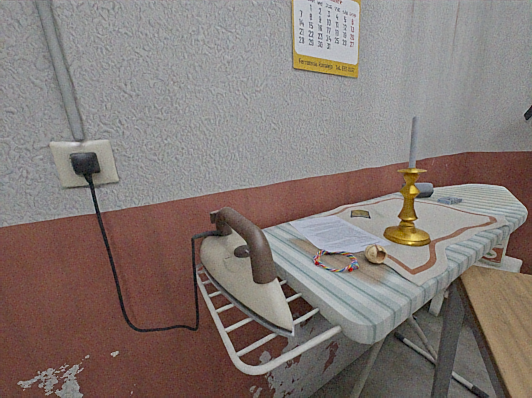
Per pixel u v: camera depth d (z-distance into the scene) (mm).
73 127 358
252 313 301
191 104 459
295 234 528
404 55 791
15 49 323
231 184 539
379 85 752
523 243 1108
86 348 442
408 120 881
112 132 400
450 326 516
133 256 455
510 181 1108
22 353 391
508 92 1061
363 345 1037
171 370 548
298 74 579
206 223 524
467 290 407
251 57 506
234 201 551
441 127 1032
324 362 894
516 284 415
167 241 485
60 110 359
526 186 1065
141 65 403
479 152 1190
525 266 1116
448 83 989
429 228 514
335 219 610
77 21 350
